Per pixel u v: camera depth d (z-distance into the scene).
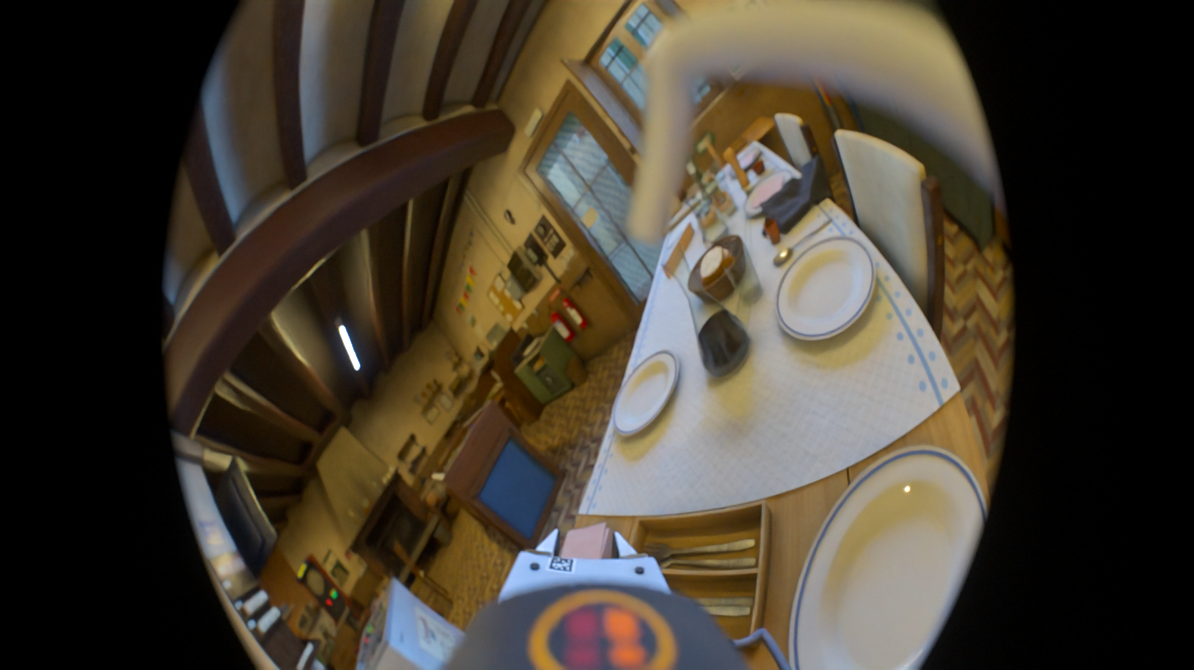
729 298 0.643
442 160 1.783
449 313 5.122
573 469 2.255
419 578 1.899
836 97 1.079
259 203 0.542
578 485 2.020
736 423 0.398
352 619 1.849
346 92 0.873
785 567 0.185
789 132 0.603
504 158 2.778
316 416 2.403
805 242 0.473
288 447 1.732
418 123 1.630
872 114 0.685
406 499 3.463
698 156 1.974
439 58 1.337
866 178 0.243
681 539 0.336
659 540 0.367
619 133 2.168
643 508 0.447
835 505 0.152
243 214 0.433
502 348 4.059
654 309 1.036
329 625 1.489
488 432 2.103
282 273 0.719
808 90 1.209
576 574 0.115
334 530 2.538
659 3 1.378
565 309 3.571
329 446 2.882
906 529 0.064
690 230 1.188
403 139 1.474
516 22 1.625
